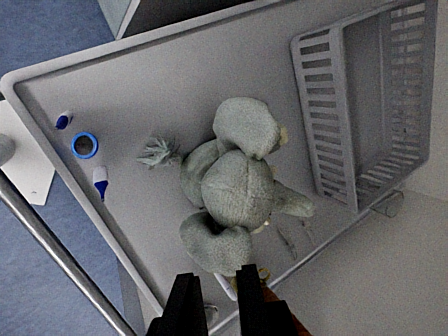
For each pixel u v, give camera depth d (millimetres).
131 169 380
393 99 594
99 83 331
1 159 872
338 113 426
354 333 540
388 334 520
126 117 357
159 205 417
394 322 535
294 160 536
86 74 322
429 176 782
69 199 1185
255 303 63
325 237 665
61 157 329
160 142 376
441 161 731
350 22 365
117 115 351
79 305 1344
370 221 793
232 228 276
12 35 945
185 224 302
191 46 374
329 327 565
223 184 266
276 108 478
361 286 623
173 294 72
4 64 956
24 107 292
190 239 290
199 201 346
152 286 451
